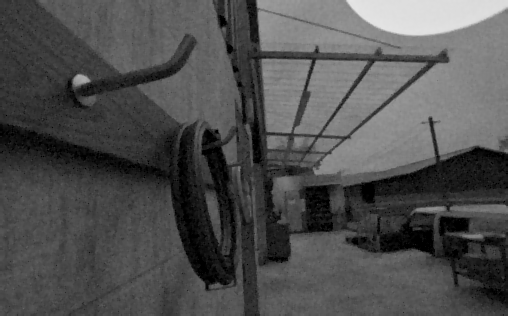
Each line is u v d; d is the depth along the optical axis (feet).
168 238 1.368
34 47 0.541
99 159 0.846
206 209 1.008
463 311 9.099
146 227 1.136
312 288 12.599
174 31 1.674
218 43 3.397
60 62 0.612
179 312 1.442
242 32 6.573
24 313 0.546
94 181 0.814
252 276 6.081
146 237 1.129
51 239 0.637
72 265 0.699
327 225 34.472
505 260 9.022
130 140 0.915
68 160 0.711
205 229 0.979
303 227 34.481
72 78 0.639
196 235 0.968
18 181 0.561
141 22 1.209
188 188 0.971
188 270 1.646
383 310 9.671
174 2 1.706
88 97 0.688
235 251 1.522
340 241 25.830
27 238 0.572
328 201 35.710
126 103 0.902
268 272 15.964
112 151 0.802
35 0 0.545
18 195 0.559
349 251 20.763
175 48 1.675
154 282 1.171
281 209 36.667
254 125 15.897
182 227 0.971
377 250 21.828
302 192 35.272
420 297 10.654
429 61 8.734
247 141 7.318
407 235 20.836
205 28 2.639
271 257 18.828
